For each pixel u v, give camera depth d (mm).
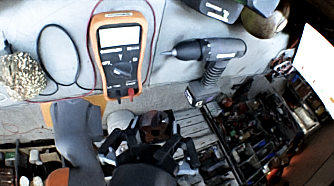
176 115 2358
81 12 170
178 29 269
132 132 206
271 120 3436
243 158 2797
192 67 379
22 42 144
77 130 463
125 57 228
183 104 2297
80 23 183
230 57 316
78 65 236
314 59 257
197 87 399
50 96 258
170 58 324
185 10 238
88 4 166
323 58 216
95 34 172
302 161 2124
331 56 181
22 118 1110
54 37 175
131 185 103
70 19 169
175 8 229
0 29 99
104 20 163
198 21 268
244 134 2053
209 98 417
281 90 5121
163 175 124
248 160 2422
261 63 522
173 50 271
